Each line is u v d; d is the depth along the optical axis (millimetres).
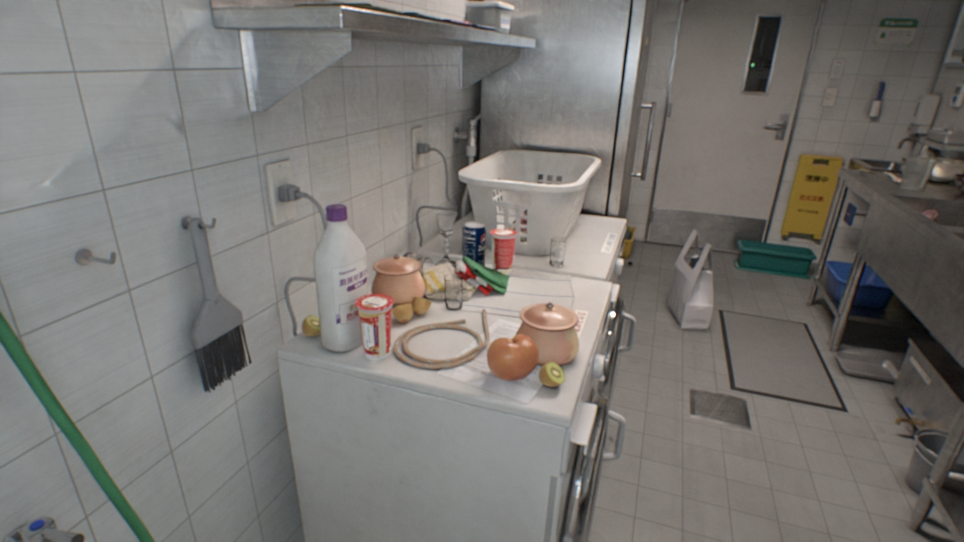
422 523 1047
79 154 668
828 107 3593
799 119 3677
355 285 970
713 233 4145
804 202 3804
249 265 991
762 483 1867
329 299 954
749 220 4020
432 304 1207
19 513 664
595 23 1729
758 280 3638
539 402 872
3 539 650
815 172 3714
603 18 1716
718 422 2181
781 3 3464
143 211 767
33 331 649
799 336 2883
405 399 940
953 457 1551
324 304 964
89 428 738
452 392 898
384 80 1345
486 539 1001
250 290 1004
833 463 1968
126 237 748
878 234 2335
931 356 2121
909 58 3345
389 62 1354
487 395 887
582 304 1226
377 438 1001
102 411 753
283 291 1098
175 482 901
